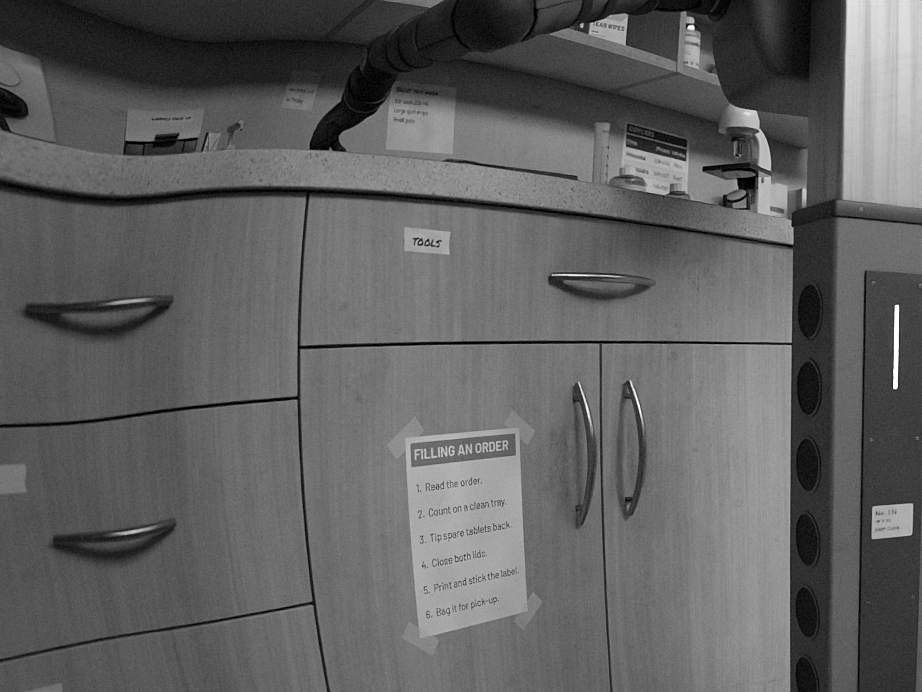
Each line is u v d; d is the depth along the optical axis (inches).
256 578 26.47
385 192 29.92
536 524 38.53
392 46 29.63
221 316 24.47
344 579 30.10
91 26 29.72
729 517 50.17
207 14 31.19
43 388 16.93
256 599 26.43
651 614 45.24
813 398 33.92
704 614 48.83
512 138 61.52
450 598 34.59
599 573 42.00
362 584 30.84
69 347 17.51
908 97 33.53
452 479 34.48
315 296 28.20
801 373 34.78
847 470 33.34
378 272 30.57
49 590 17.23
